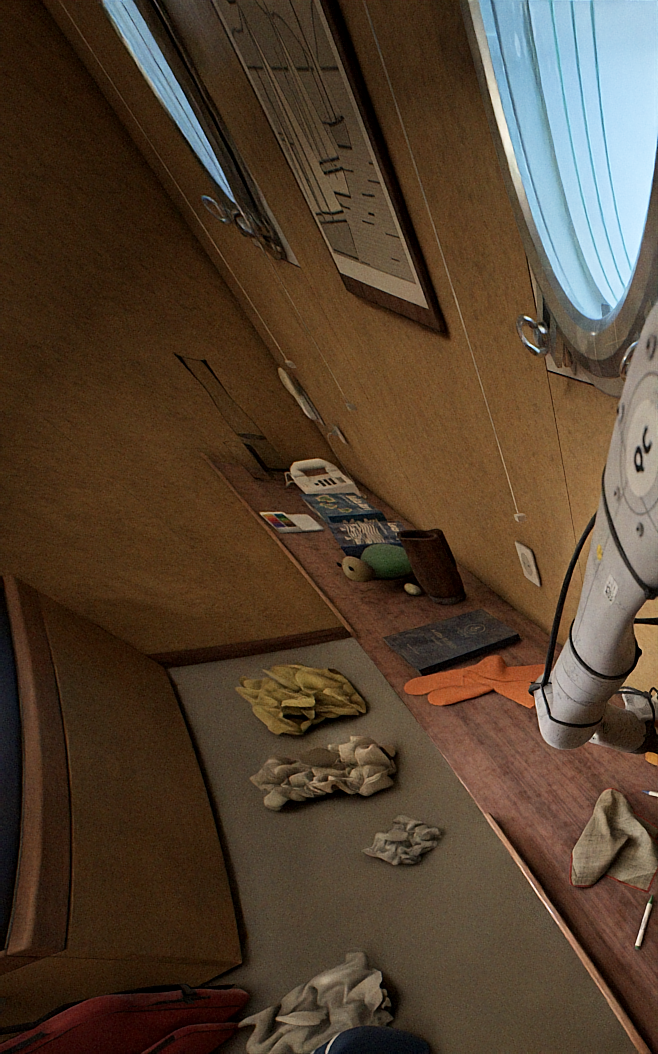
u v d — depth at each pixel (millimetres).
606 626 252
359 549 1346
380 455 1436
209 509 1888
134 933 1016
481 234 572
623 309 421
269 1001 1138
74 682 1499
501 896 1327
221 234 1407
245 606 2098
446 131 547
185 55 959
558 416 613
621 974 514
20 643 1488
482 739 814
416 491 1350
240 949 1197
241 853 1431
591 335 464
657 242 374
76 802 1152
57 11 1401
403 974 1169
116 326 1632
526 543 919
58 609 1780
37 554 1780
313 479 1744
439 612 1177
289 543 1403
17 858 1024
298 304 1234
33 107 1481
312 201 849
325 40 623
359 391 1241
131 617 1955
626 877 606
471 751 789
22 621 1569
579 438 599
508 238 539
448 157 561
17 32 1450
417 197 638
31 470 1689
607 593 230
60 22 1433
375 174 667
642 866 619
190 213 1525
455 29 487
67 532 1778
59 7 1372
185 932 1106
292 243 1048
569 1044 1058
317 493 1692
